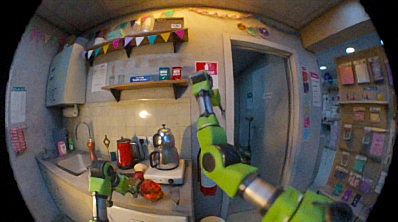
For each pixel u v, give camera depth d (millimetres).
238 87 3658
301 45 1056
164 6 919
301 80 1057
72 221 431
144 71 960
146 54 953
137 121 968
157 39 887
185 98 987
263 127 1752
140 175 600
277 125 1424
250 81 2848
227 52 988
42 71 437
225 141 339
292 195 142
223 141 334
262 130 1778
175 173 650
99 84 927
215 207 1068
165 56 967
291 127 1195
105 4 611
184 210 423
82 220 420
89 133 864
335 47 955
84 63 825
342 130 878
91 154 592
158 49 958
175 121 991
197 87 413
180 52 974
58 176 359
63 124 888
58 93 606
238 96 3671
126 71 947
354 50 621
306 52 1066
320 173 1479
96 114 932
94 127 936
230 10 979
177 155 741
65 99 630
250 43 1012
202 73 426
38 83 409
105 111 940
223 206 1060
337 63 850
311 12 611
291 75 1143
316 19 652
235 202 1397
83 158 825
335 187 700
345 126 764
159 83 825
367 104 405
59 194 394
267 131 1646
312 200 109
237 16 963
